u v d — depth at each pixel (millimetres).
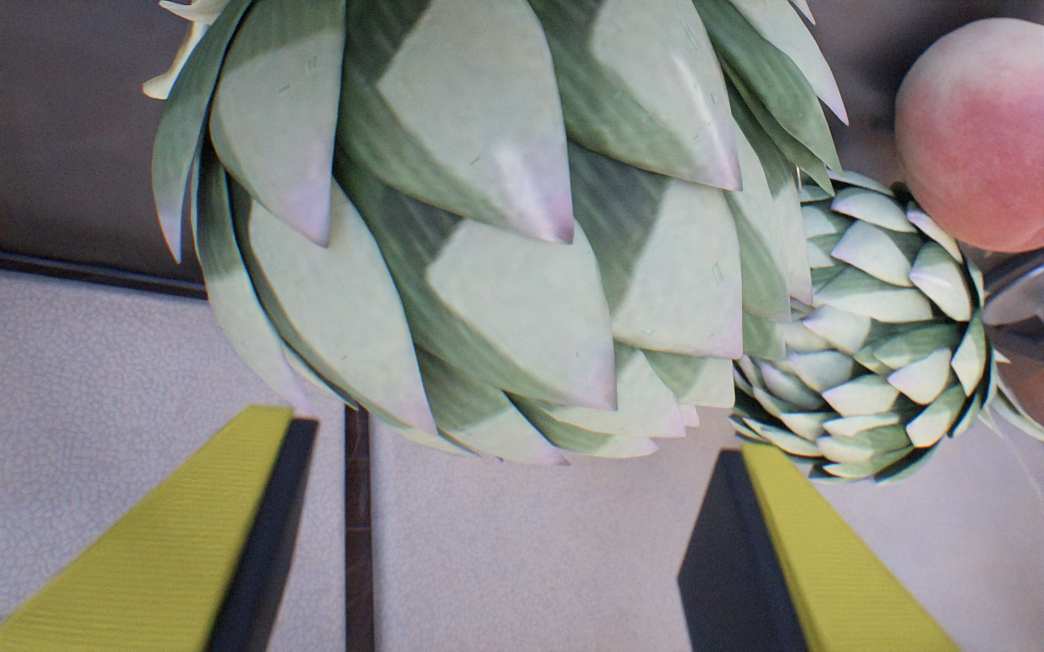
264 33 90
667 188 91
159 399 202
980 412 256
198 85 94
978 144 227
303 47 85
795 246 111
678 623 288
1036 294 465
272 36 88
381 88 83
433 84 82
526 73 83
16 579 157
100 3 160
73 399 187
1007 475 690
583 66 87
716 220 94
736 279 97
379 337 86
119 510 180
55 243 205
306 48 85
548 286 85
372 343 86
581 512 287
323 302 86
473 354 87
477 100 81
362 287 85
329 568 207
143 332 210
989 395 236
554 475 289
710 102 92
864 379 226
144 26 168
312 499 216
